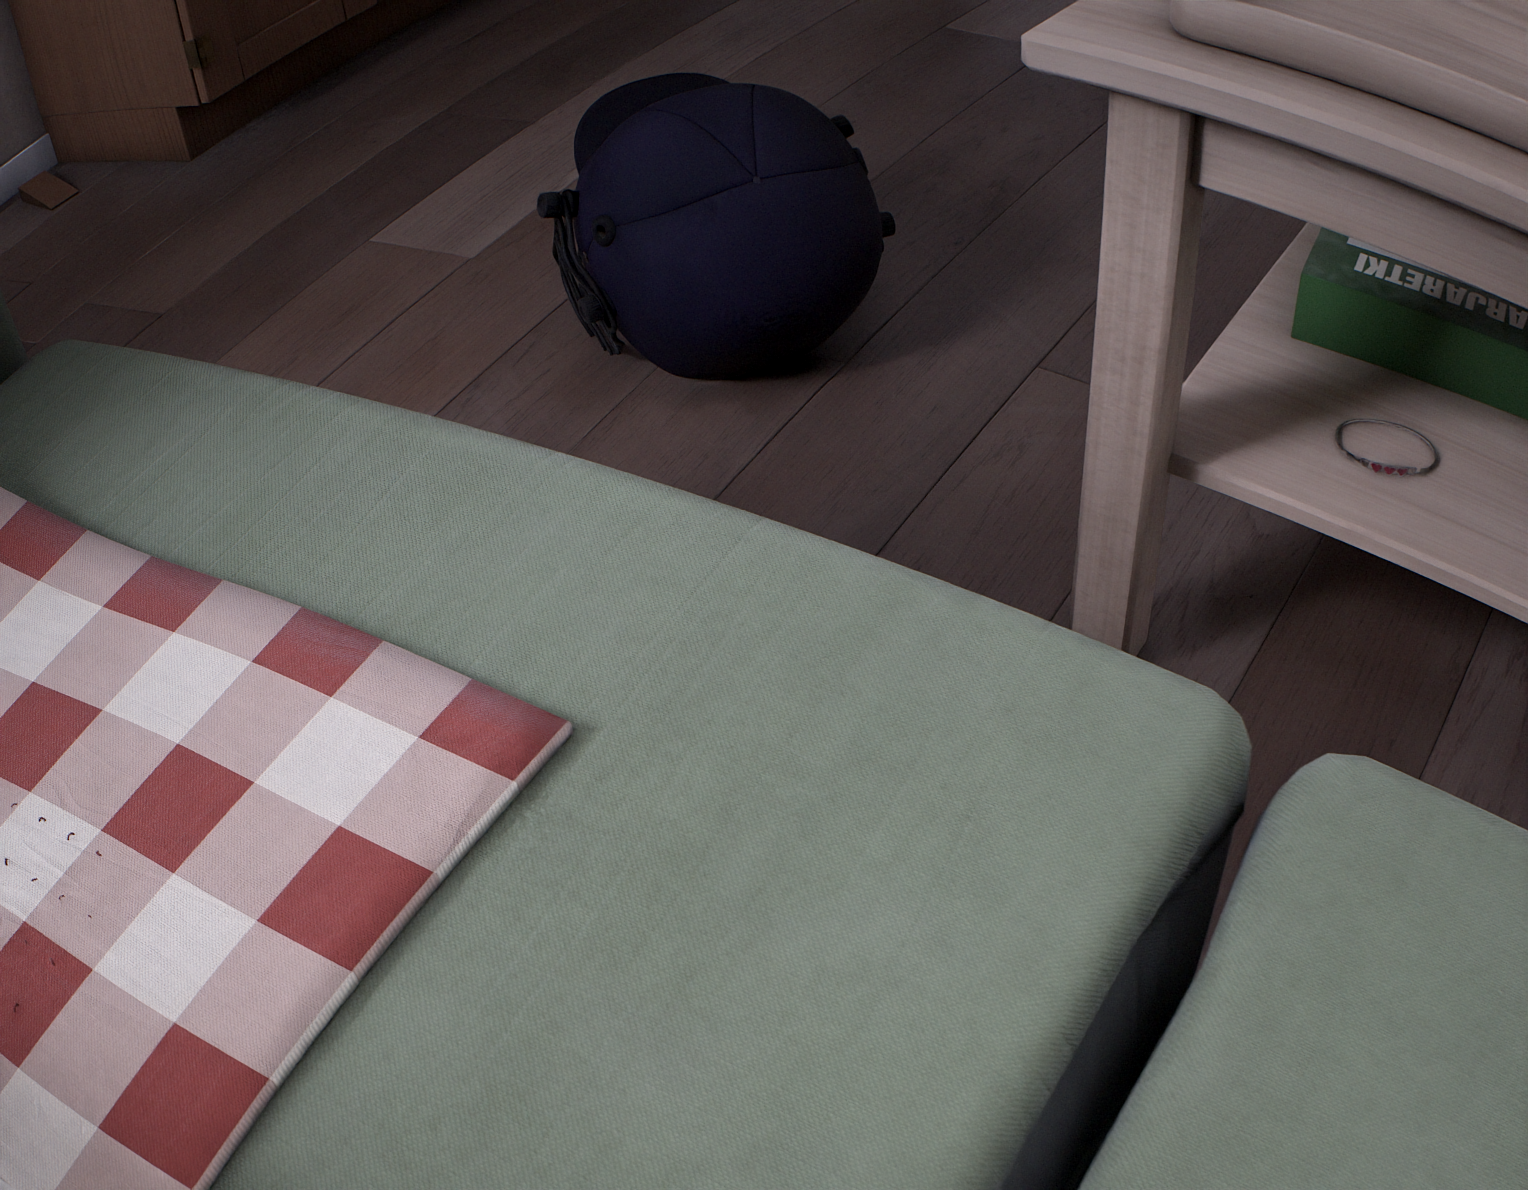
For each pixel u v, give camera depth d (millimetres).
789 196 1006
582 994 397
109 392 531
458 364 1194
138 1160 377
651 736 432
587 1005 396
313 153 1413
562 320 1213
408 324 1228
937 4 1511
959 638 443
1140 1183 369
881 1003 392
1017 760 423
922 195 1283
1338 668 1007
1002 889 405
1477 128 574
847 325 1189
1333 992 388
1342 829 410
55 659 456
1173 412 836
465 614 458
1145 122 649
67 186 1454
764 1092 383
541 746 426
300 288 1275
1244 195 671
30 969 405
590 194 1024
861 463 1109
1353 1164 368
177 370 532
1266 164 647
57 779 434
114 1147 379
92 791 431
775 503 1093
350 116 1451
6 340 554
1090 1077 435
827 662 441
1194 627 1026
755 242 1015
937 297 1204
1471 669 1006
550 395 1166
